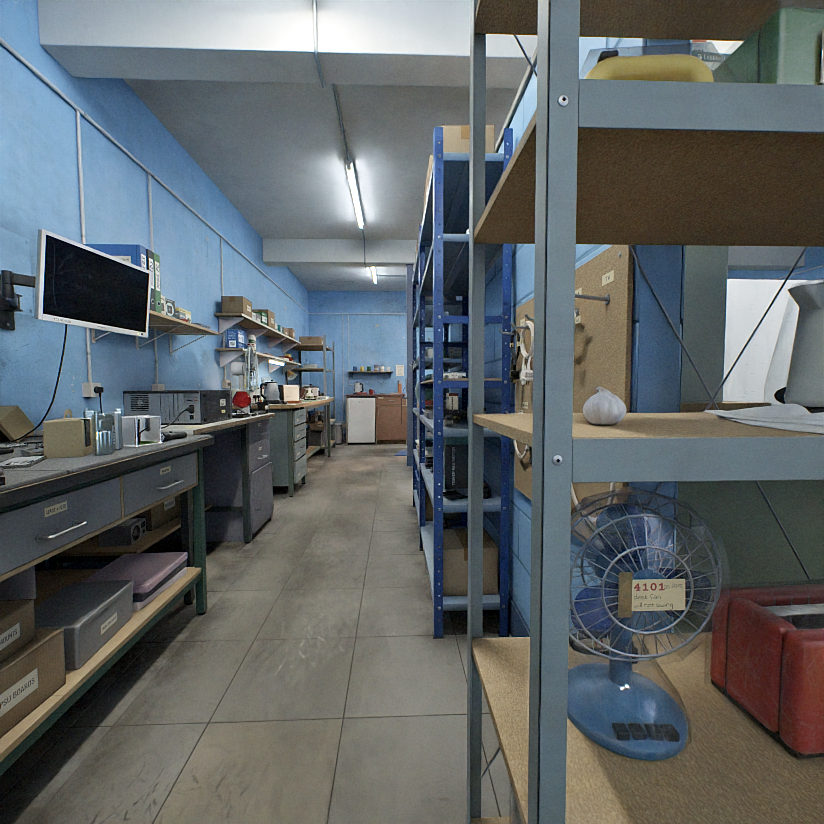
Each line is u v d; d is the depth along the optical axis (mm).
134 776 1049
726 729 592
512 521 1640
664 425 526
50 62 1905
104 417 1224
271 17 1875
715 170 515
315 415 6178
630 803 487
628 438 401
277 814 954
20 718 954
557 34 378
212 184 3607
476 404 791
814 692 530
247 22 1872
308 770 1064
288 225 4587
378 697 1315
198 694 1330
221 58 1927
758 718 590
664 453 403
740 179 537
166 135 2878
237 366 3312
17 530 914
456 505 1603
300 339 6322
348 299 7653
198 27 1865
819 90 389
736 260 5205
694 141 454
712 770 529
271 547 2565
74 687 1073
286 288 6081
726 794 498
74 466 1055
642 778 518
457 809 964
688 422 570
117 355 2355
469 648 795
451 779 1038
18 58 1727
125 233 2432
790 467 408
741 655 615
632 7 699
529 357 1289
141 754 1112
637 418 649
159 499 1466
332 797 993
